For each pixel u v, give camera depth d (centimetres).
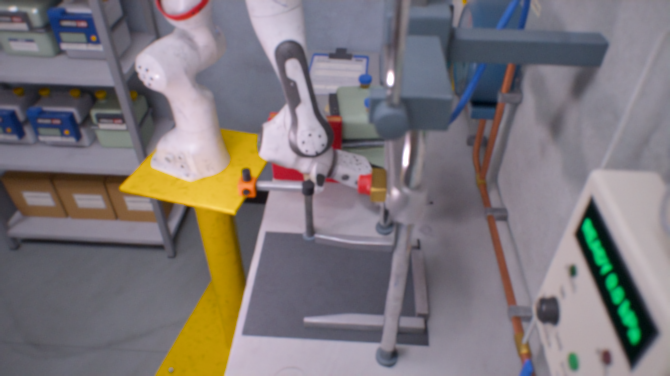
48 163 205.7
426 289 113.7
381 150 140.0
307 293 112.0
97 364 195.3
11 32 181.9
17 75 177.6
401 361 100.0
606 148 72.4
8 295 219.8
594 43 72.8
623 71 68.7
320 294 111.8
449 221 130.7
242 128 237.1
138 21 205.6
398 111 56.1
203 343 201.5
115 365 195.1
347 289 113.0
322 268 117.5
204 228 154.9
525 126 107.9
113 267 232.5
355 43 206.3
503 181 122.1
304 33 101.6
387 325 91.5
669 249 49.9
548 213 92.9
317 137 105.5
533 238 100.0
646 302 47.3
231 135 154.5
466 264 119.5
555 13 94.0
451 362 100.0
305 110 103.4
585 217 60.3
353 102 139.3
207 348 199.8
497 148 128.7
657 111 60.4
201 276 229.1
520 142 110.7
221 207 129.6
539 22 102.3
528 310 96.3
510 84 109.2
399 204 70.9
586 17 80.8
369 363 99.6
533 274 99.1
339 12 198.3
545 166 95.4
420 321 103.7
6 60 185.9
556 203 89.4
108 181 223.5
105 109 202.8
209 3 110.2
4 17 175.7
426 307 106.4
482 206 135.2
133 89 226.7
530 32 75.1
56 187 226.6
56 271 230.3
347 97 141.3
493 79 115.3
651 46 62.3
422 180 71.6
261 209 263.7
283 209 133.4
